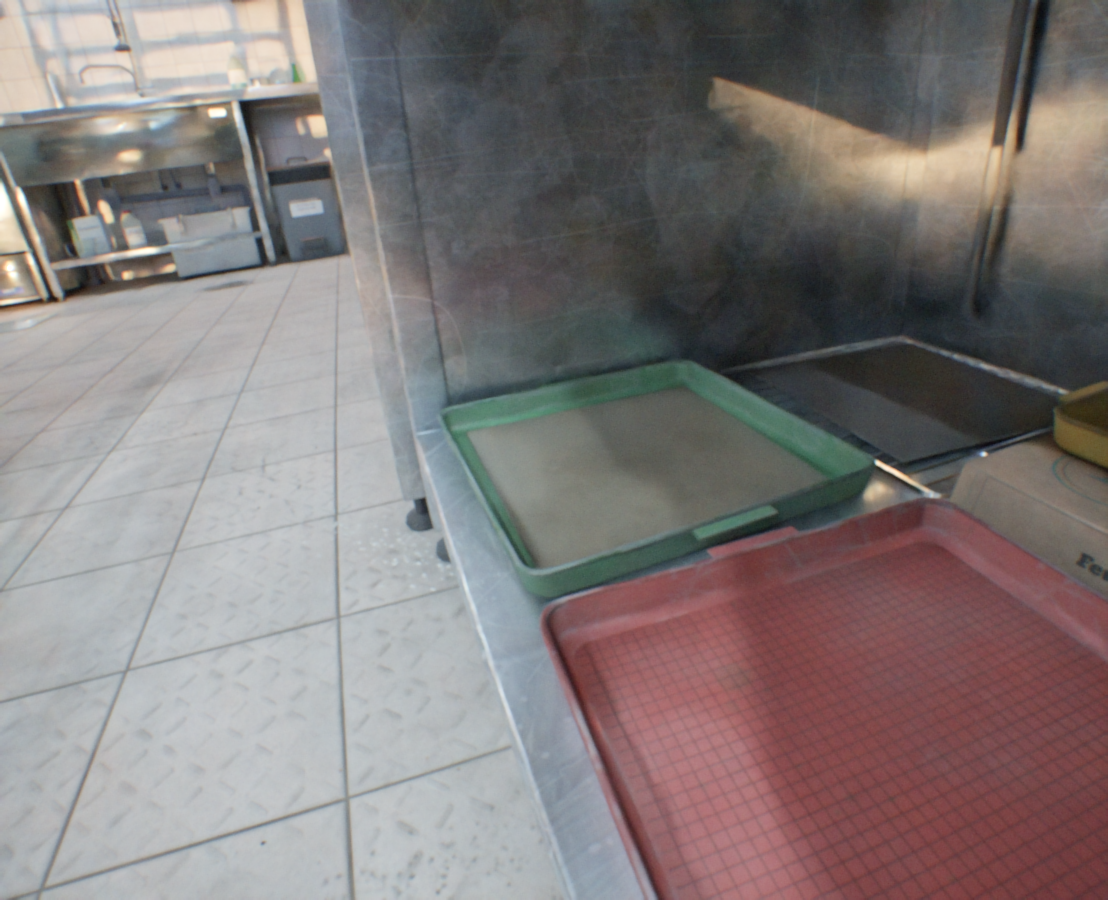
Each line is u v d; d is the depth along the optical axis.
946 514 0.362
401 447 0.673
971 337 0.658
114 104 2.595
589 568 0.348
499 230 0.535
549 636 0.290
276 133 3.442
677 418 0.560
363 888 0.353
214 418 1.132
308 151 3.543
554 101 0.504
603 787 0.216
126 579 0.670
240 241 3.093
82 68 2.796
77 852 0.377
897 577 0.338
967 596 0.318
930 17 0.587
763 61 0.549
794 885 0.197
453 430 0.569
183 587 0.650
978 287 0.636
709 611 0.329
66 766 0.441
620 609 0.324
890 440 0.483
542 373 0.607
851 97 0.595
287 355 1.497
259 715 0.483
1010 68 0.525
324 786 0.421
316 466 0.907
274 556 0.696
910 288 0.725
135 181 3.286
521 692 0.293
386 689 0.504
